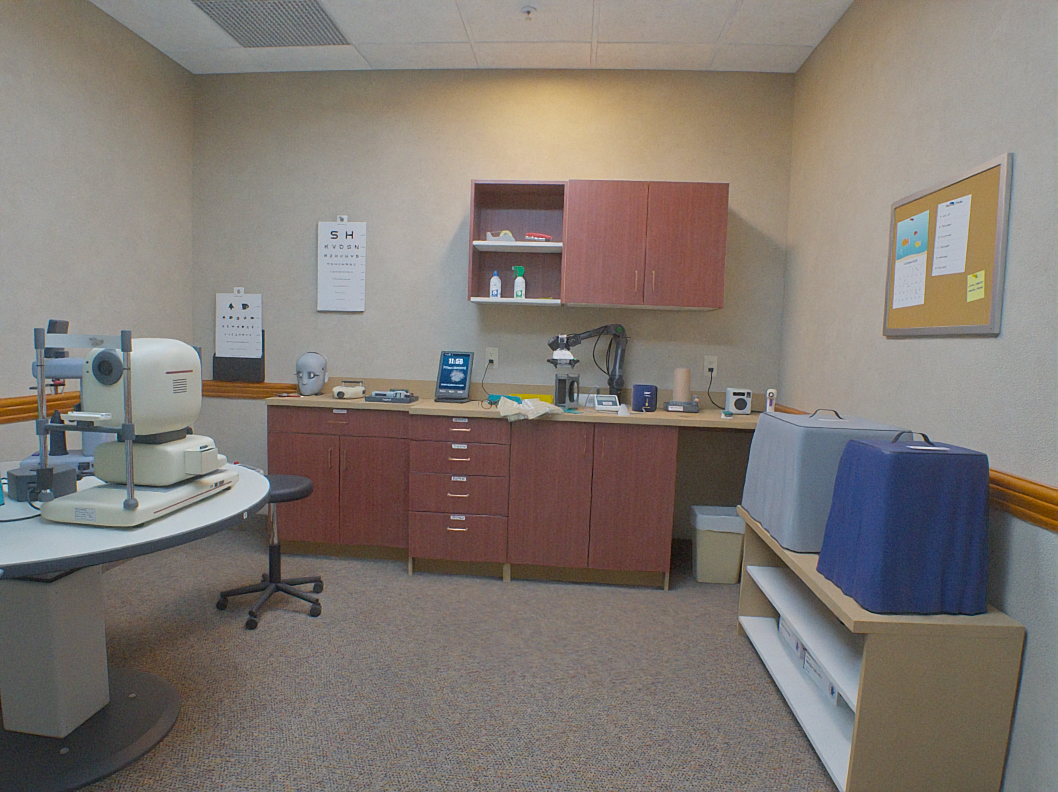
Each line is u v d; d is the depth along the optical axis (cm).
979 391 168.3
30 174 246.8
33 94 245.0
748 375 343.5
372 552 336.0
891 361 218.3
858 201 248.5
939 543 149.4
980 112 169.9
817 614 209.2
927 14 197.4
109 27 283.9
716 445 348.4
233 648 232.9
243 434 369.7
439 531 310.2
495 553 309.0
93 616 179.1
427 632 253.8
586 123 338.2
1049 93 142.8
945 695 146.5
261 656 228.2
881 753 149.0
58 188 261.9
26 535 137.4
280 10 278.6
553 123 339.5
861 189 246.0
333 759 173.1
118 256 301.6
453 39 305.1
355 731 186.5
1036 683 140.1
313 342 361.2
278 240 357.4
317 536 329.3
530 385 351.5
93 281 285.9
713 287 310.6
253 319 359.6
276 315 361.5
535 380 353.1
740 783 168.4
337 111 348.1
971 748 147.2
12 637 165.4
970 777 147.8
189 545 344.2
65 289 269.4
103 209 289.5
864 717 148.6
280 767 168.4
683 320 343.7
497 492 306.1
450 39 305.2
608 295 315.0
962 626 144.7
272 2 271.0
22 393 249.1
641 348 346.8
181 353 166.2
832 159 275.8
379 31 298.4
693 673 227.8
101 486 162.2
